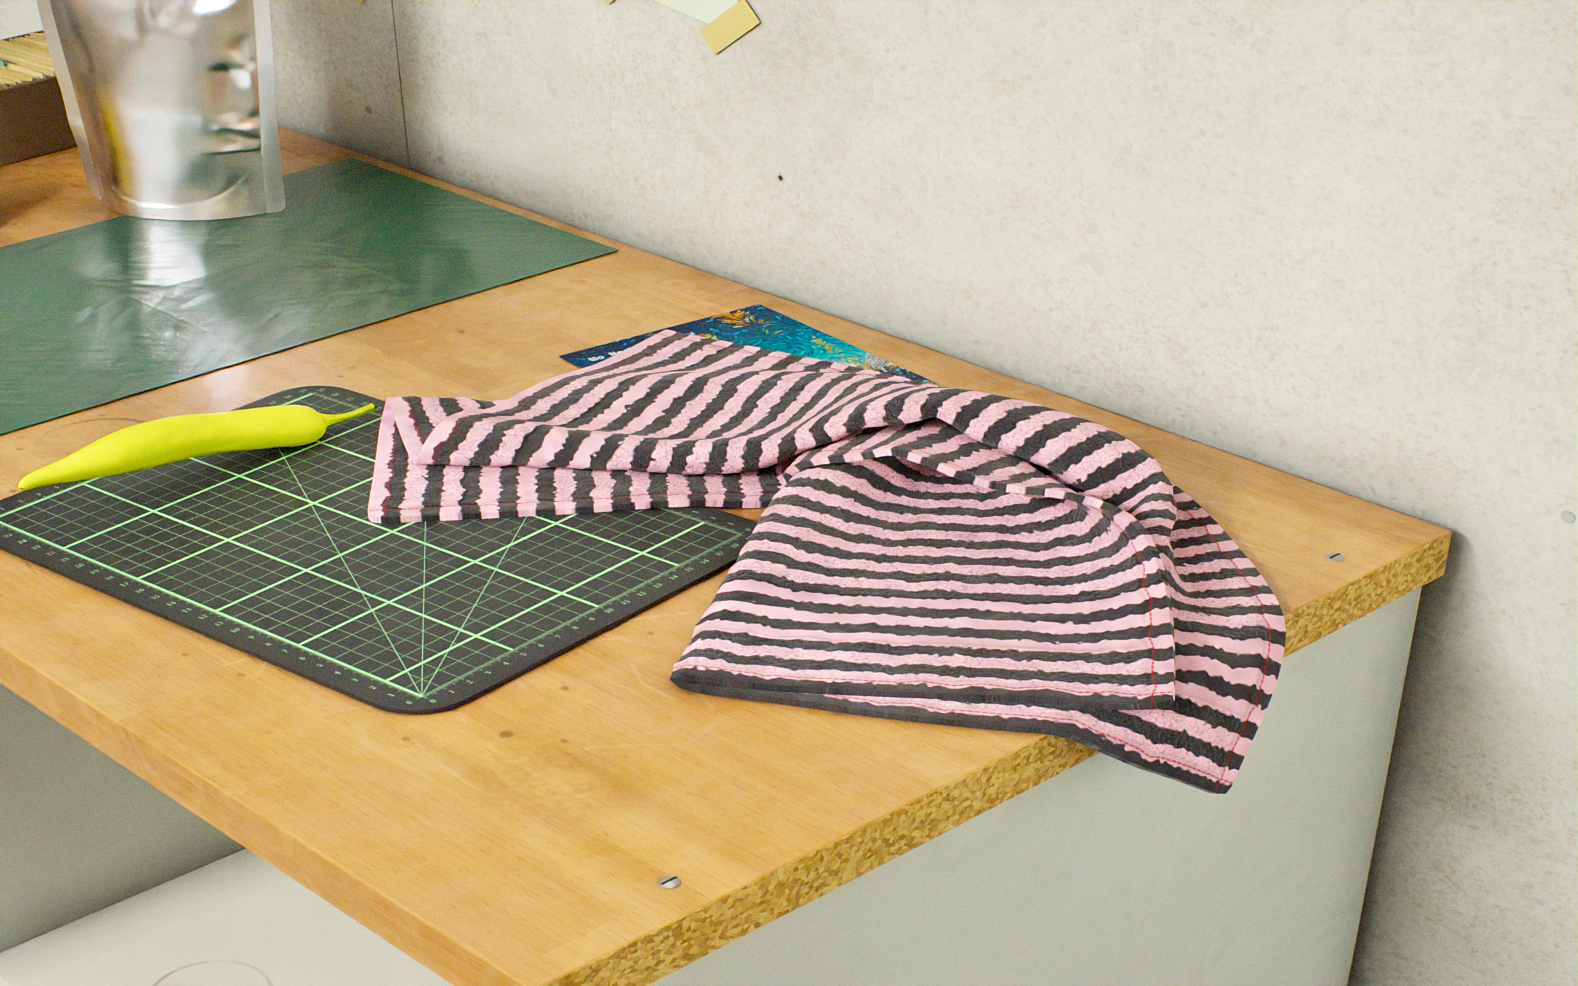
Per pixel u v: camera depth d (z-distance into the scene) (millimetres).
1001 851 1007
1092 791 1034
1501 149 1025
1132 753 979
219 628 1043
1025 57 1189
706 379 1234
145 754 975
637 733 971
